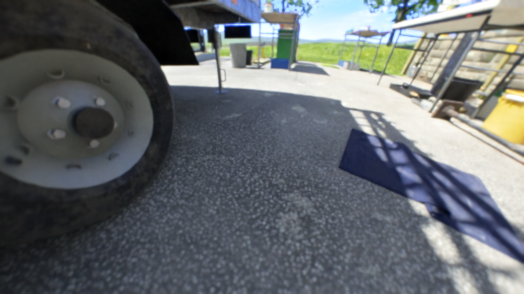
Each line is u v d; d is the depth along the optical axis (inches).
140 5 12.68
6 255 9.27
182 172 18.49
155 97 14.59
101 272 9.25
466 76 83.51
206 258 10.82
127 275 9.32
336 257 11.04
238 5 23.10
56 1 6.50
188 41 16.76
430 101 49.61
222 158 21.12
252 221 13.72
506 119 27.43
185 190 16.24
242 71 81.95
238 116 32.41
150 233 11.99
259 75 72.39
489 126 30.51
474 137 29.16
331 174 19.04
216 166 19.74
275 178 18.40
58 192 8.11
